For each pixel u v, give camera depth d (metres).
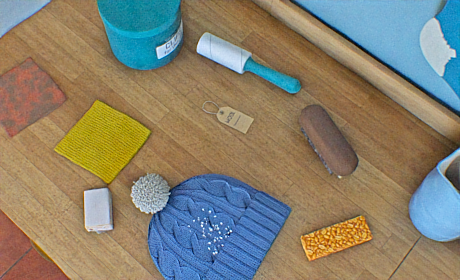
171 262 0.939
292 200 1.011
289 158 1.045
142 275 0.953
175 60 1.133
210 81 1.113
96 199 0.976
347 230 0.973
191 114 1.082
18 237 1.896
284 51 1.143
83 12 1.181
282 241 0.979
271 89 1.106
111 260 0.963
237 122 1.074
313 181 1.026
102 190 0.983
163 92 1.102
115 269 0.957
